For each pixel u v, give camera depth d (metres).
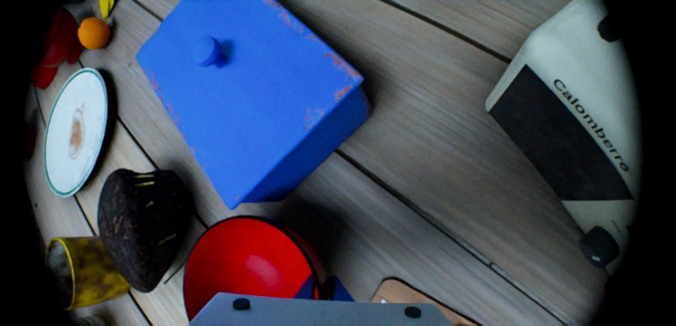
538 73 0.123
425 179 0.228
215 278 0.227
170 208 0.261
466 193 0.216
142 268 0.211
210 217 0.286
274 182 0.212
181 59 0.232
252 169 0.191
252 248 0.241
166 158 0.318
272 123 0.192
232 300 0.096
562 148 0.142
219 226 0.204
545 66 0.117
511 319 0.190
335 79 0.183
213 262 0.226
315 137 0.201
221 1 0.229
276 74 0.198
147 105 0.345
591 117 0.108
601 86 0.102
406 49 0.251
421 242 0.220
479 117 0.222
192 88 0.221
